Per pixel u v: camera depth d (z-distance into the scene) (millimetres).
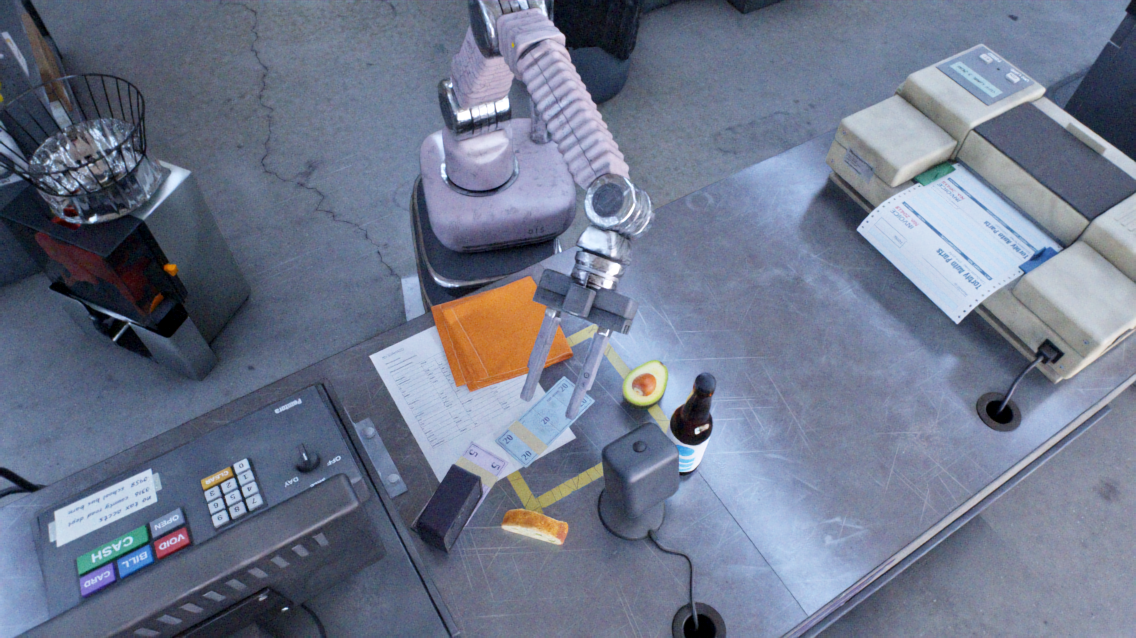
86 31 3331
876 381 1256
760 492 1137
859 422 1211
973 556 2118
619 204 977
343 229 2719
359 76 3208
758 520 1112
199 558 642
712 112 3157
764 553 1084
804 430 1200
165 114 3034
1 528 1060
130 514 928
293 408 1033
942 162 1410
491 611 1025
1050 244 1305
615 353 1268
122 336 2386
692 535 1096
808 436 1194
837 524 1113
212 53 3266
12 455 2180
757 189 1500
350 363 1239
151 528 905
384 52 3307
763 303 1340
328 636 893
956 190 1371
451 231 1666
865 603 2033
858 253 1415
